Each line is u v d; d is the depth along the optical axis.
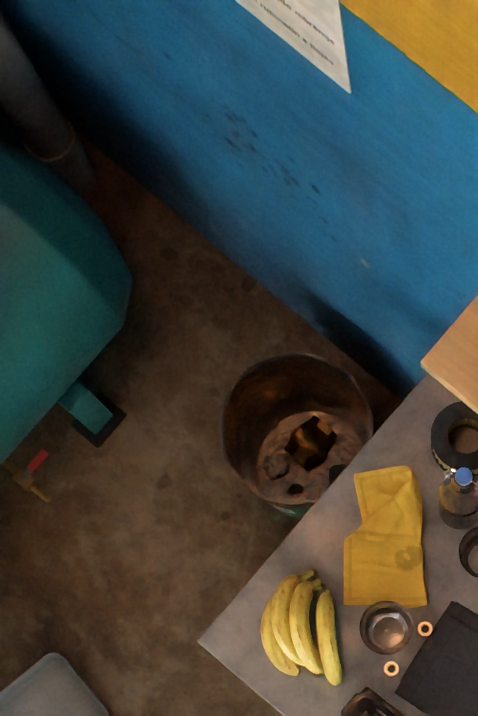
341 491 2.108
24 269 2.398
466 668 2.069
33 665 2.908
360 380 3.023
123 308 2.613
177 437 3.012
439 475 2.110
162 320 3.037
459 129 1.484
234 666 2.082
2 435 2.538
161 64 2.114
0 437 2.537
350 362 3.027
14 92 2.568
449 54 1.342
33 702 2.952
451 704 2.064
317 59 1.606
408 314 2.326
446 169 1.614
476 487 1.890
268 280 2.949
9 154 2.424
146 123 2.524
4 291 2.394
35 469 2.837
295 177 2.111
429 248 1.925
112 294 2.543
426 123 1.537
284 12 1.555
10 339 2.429
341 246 2.264
